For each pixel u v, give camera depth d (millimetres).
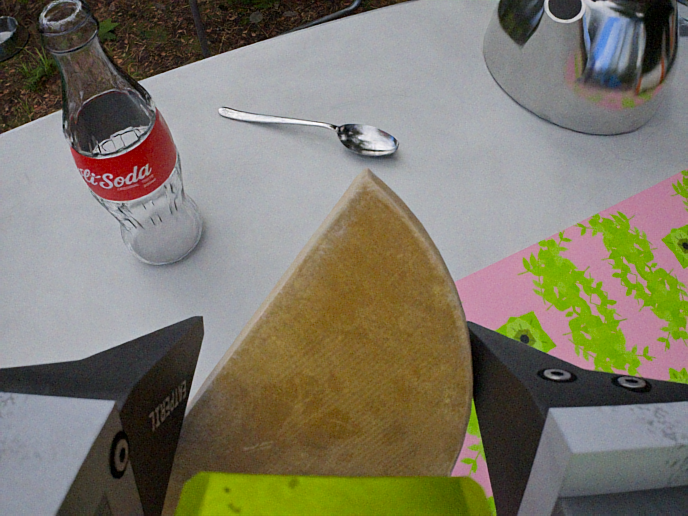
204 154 373
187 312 315
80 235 339
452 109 400
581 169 377
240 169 367
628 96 358
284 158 373
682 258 340
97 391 91
